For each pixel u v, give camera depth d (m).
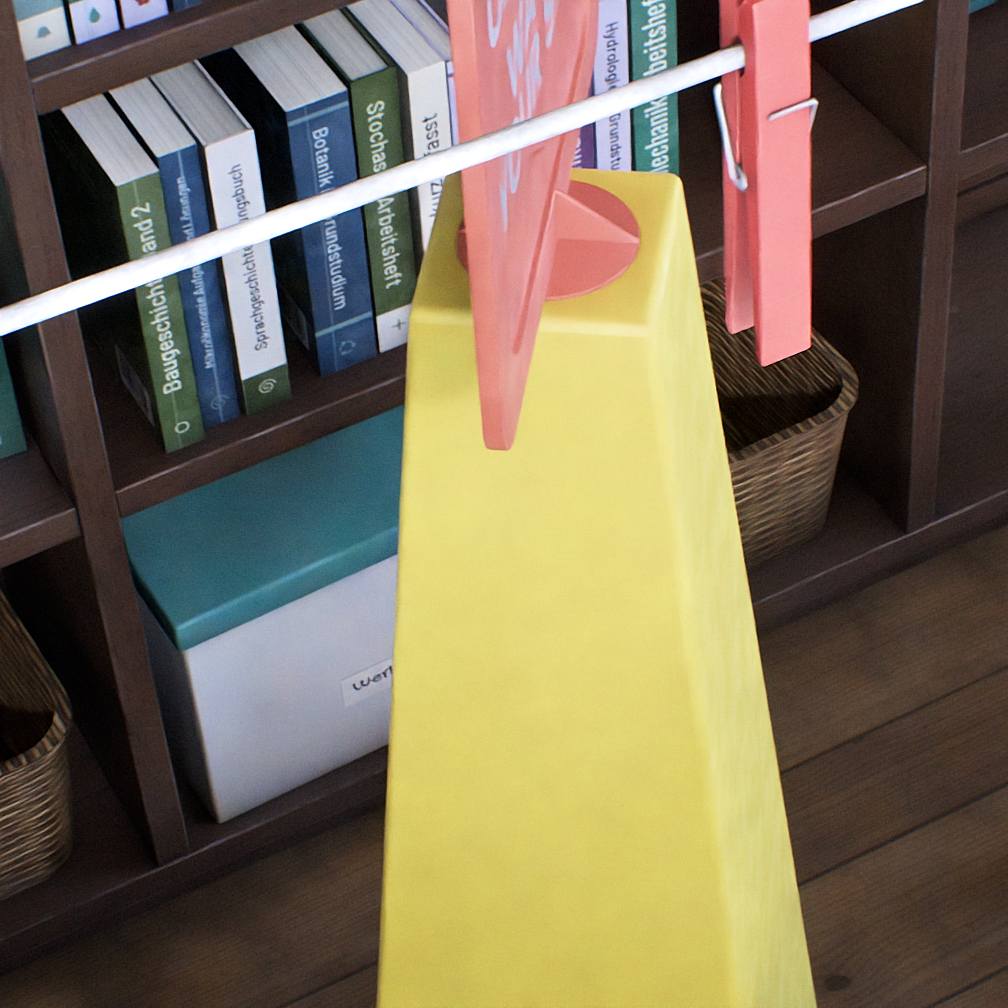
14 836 2.049
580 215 1.079
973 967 2.104
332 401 1.906
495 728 1.196
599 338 1.061
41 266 1.711
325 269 1.863
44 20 1.630
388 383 1.918
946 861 2.172
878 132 2.073
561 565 1.134
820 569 2.284
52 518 1.846
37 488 1.864
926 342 2.165
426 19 1.838
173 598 1.996
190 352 1.845
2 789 2.005
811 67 2.130
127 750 2.035
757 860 1.340
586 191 1.108
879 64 2.051
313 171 1.807
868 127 2.078
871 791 2.223
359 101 1.791
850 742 2.258
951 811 2.205
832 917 2.142
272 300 1.848
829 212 2.024
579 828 1.226
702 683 1.169
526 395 1.083
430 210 1.866
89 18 1.641
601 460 1.097
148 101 1.772
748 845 1.308
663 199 1.104
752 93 0.459
